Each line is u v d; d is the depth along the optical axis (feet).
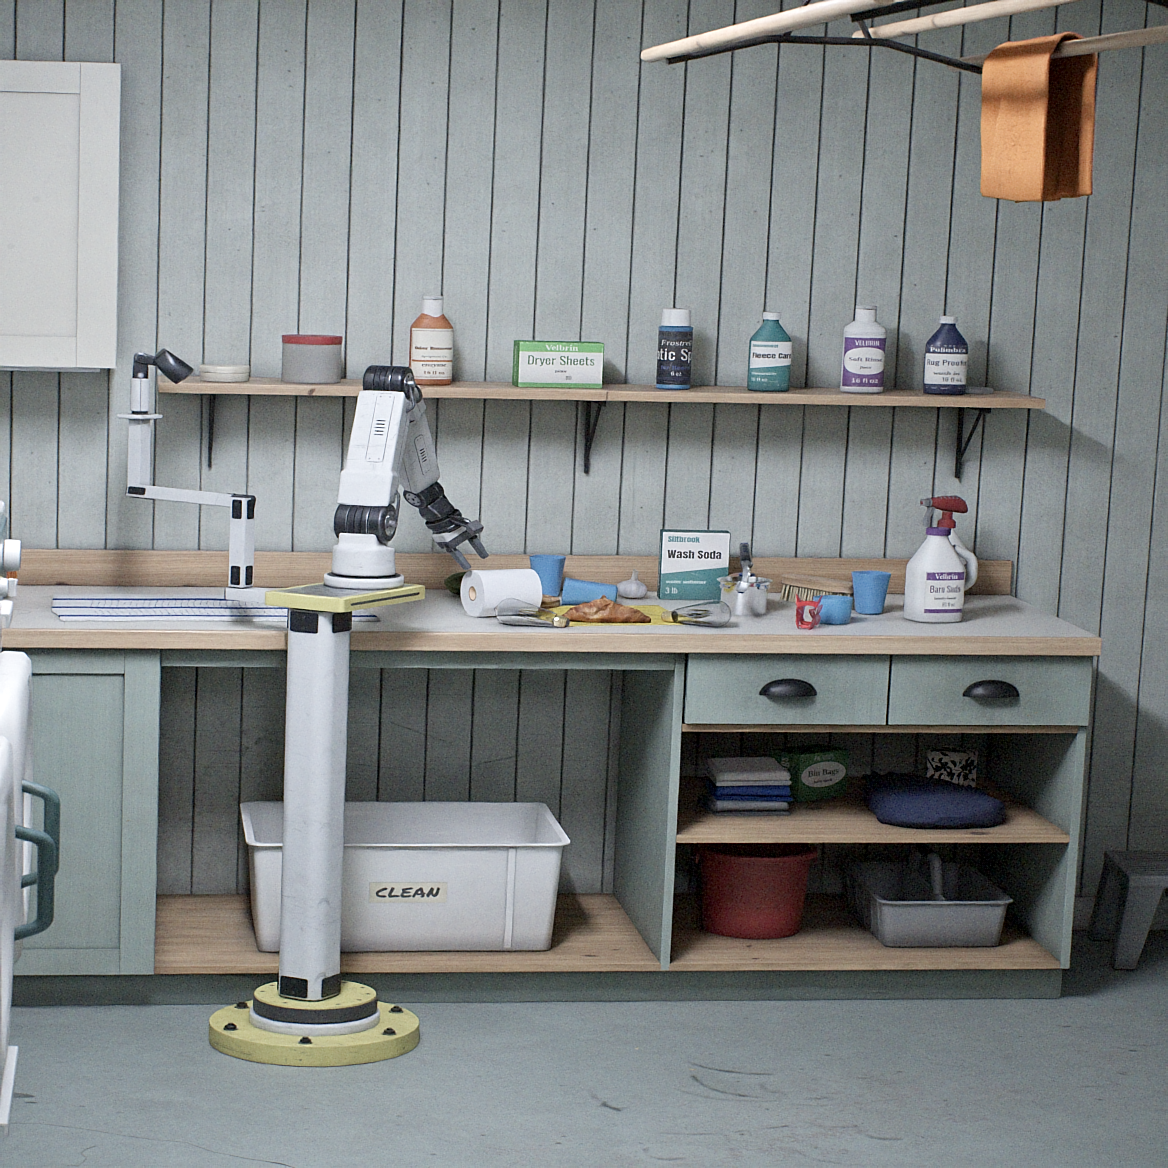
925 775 21.829
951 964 19.962
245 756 21.200
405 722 21.295
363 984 19.671
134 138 20.349
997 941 20.382
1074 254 21.271
